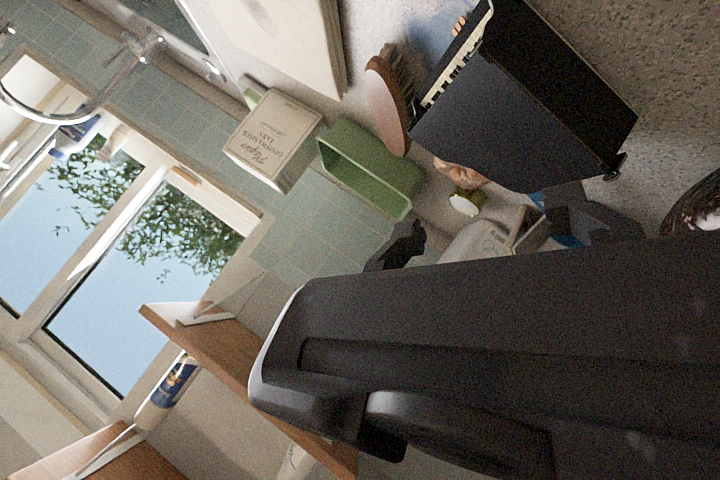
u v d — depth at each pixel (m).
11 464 0.671
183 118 0.800
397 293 0.117
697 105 0.189
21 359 0.834
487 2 0.181
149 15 0.678
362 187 0.619
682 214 0.180
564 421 0.063
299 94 0.532
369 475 0.585
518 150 0.220
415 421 0.067
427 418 0.066
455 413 0.065
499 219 0.483
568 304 0.078
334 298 0.138
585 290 0.078
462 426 0.063
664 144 0.223
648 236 0.315
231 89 0.734
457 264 0.110
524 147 0.214
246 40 0.420
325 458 0.441
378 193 0.617
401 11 0.260
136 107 0.814
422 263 0.698
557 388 0.069
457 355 0.088
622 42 0.185
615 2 0.171
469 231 0.527
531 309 0.083
